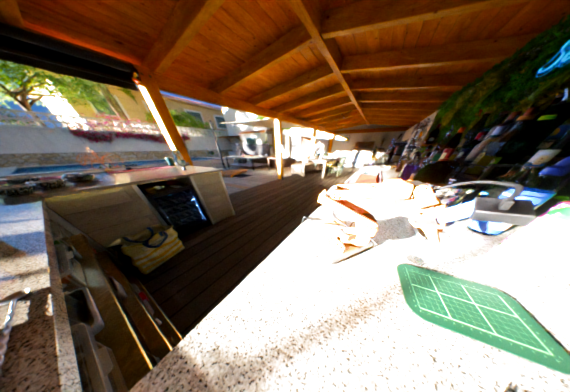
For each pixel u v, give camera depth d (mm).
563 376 163
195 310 888
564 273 295
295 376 163
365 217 270
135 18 1091
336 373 166
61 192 840
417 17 994
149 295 943
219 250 1410
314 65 1911
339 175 5080
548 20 1049
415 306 233
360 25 1124
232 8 1096
